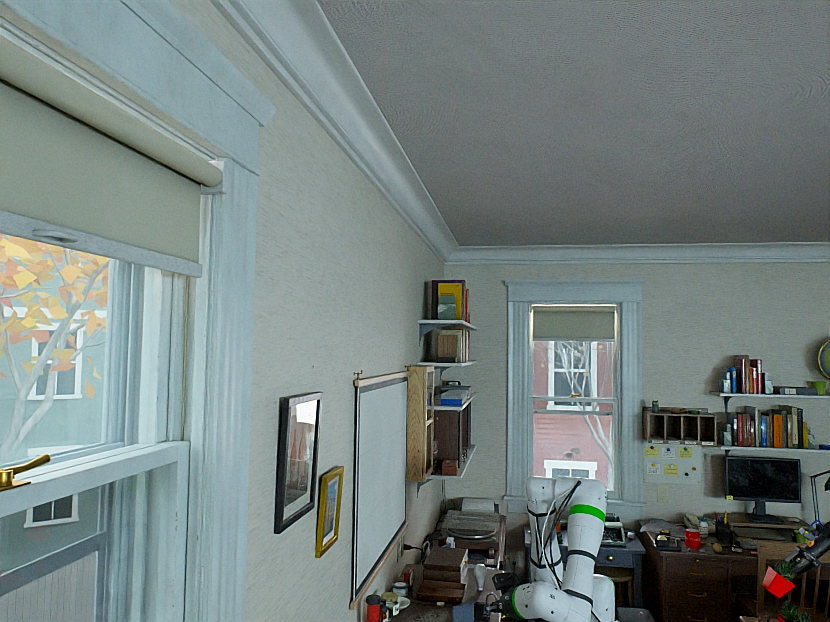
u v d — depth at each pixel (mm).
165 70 999
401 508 3037
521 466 4623
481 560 3602
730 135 2227
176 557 1133
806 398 4356
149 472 1195
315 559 1808
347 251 2128
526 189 3011
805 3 1384
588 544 2145
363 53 1648
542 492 2338
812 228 3840
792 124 2112
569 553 2153
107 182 907
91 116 827
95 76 860
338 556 2038
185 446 1162
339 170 2030
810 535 2431
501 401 4690
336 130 1949
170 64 1013
